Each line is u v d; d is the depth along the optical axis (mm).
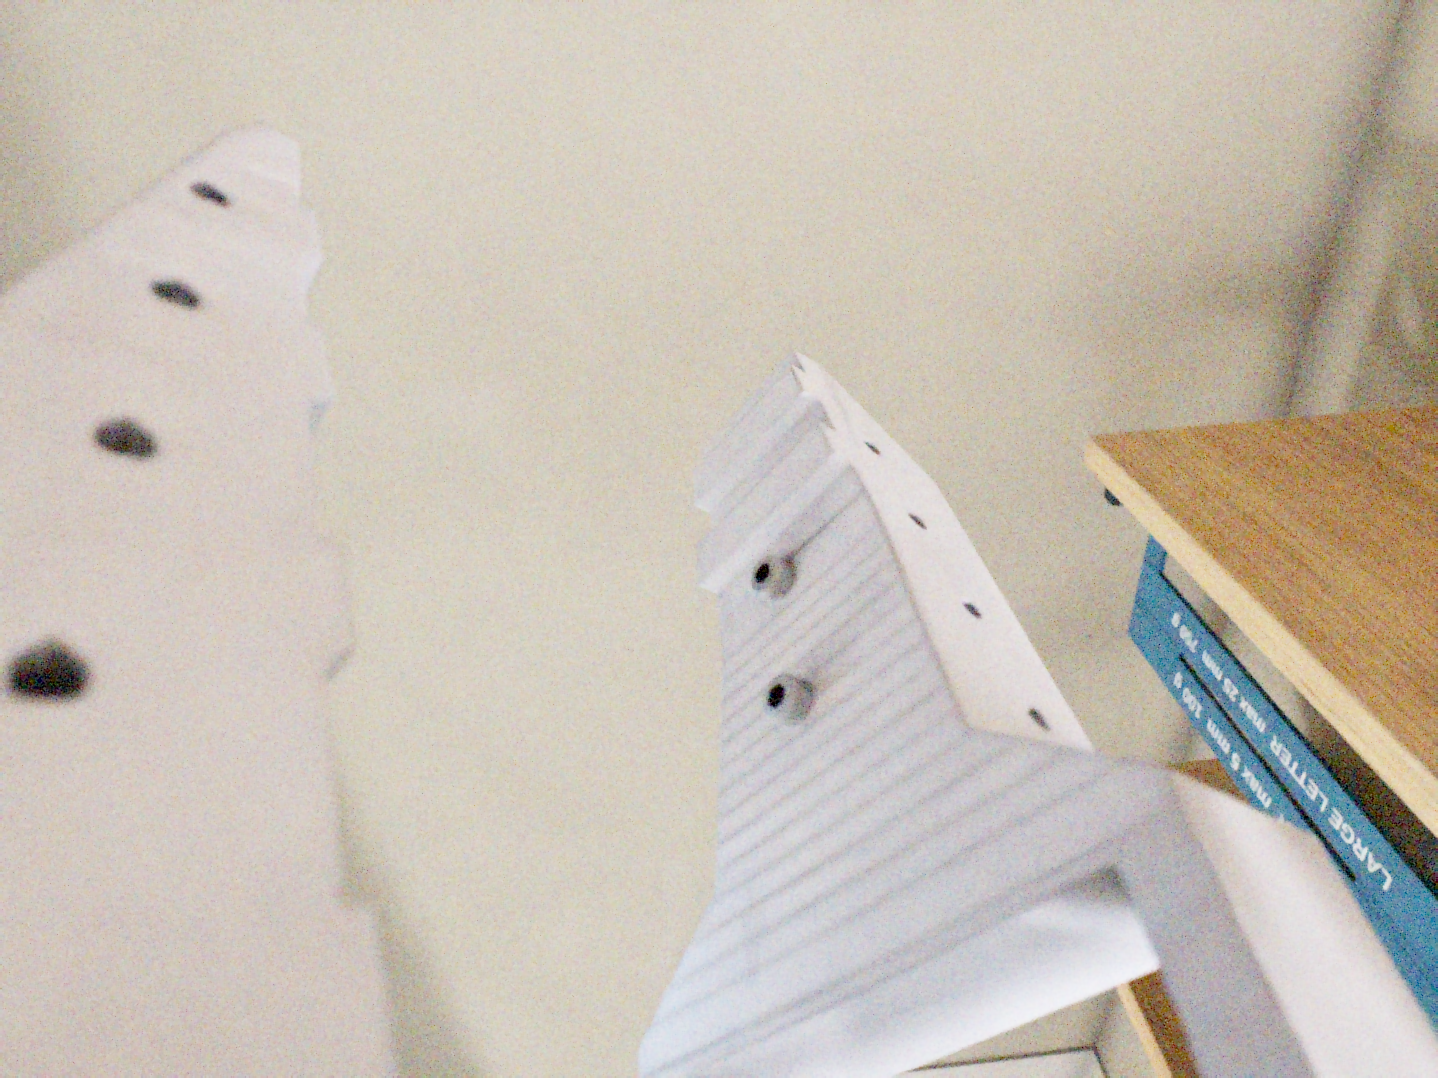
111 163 543
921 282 621
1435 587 372
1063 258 618
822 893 53
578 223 584
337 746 814
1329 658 338
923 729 52
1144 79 559
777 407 80
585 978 1034
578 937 991
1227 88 564
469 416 651
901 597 60
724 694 73
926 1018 53
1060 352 656
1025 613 786
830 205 589
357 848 889
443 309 608
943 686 52
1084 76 556
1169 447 503
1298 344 664
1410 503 432
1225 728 478
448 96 538
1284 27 547
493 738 821
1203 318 648
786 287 616
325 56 522
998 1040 1177
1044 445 697
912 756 52
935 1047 58
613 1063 1139
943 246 608
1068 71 553
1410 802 296
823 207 589
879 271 614
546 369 636
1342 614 360
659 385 648
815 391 79
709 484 85
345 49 520
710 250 599
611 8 519
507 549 714
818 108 556
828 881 53
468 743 823
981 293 628
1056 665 822
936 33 537
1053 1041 1190
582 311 615
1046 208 599
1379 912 368
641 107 549
